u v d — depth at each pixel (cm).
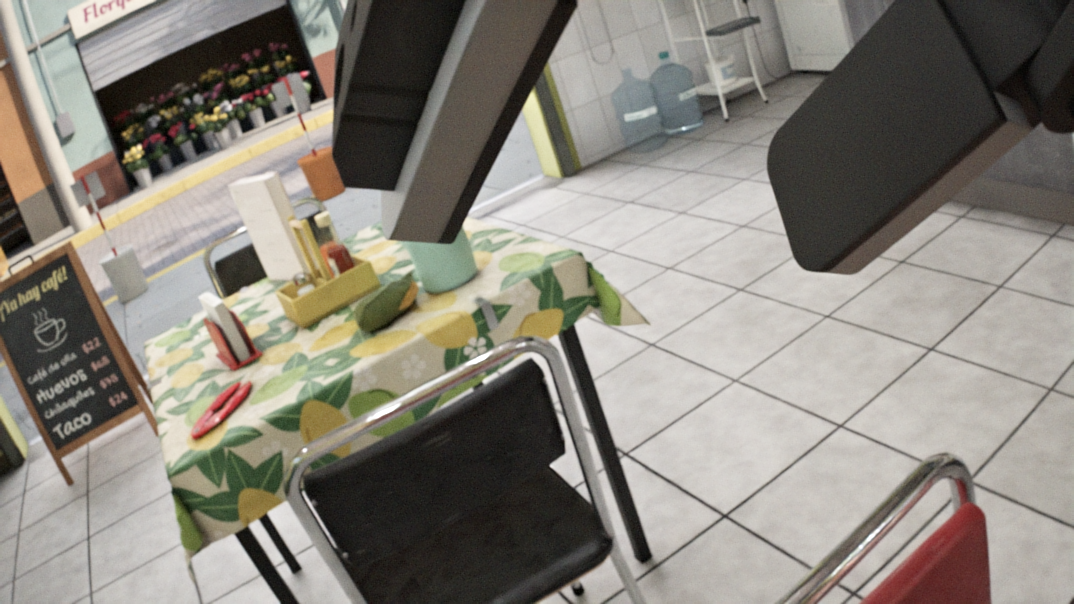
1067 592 124.7
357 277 157.2
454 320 135.1
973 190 273.3
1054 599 124.9
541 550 121.6
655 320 277.0
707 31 447.1
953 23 7.9
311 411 125.7
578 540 121.3
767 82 530.1
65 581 234.0
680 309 278.4
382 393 130.9
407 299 143.2
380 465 98.5
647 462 208.7
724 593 160.0
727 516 180.8
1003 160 255.1
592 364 263.5
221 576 216.1
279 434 123.7
